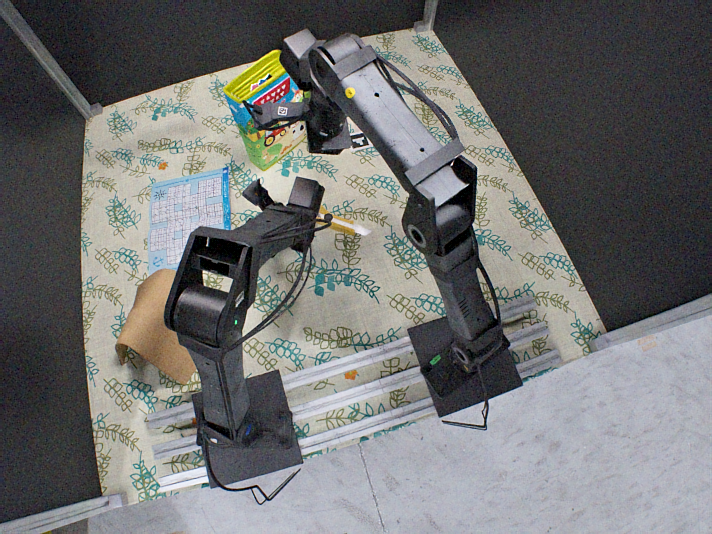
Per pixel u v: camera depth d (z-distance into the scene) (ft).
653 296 2.102
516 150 3.130
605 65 1.945
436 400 2.361
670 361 5.174
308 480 4.693
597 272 2.569
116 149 3.300
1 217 2.043
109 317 2.695
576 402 5.006
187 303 1.350
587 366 5.192
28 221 2.309
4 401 1.704
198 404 2.355
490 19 2.840
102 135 3.373
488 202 3.038
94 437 2.365
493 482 4.648
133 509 4.500
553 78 2.407
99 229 2.981
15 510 1.514
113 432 2.383
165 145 3.299
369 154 3.223
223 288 2.779
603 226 2.387
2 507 1.450
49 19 2.534
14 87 2.365
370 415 2.441
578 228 2.648
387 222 2.974
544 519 4.440
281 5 3.216
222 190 3.050
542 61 2.450
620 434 4.811
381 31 3.809
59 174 2.817
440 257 1.656
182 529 4.428
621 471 4.620
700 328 5.352
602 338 2.519
